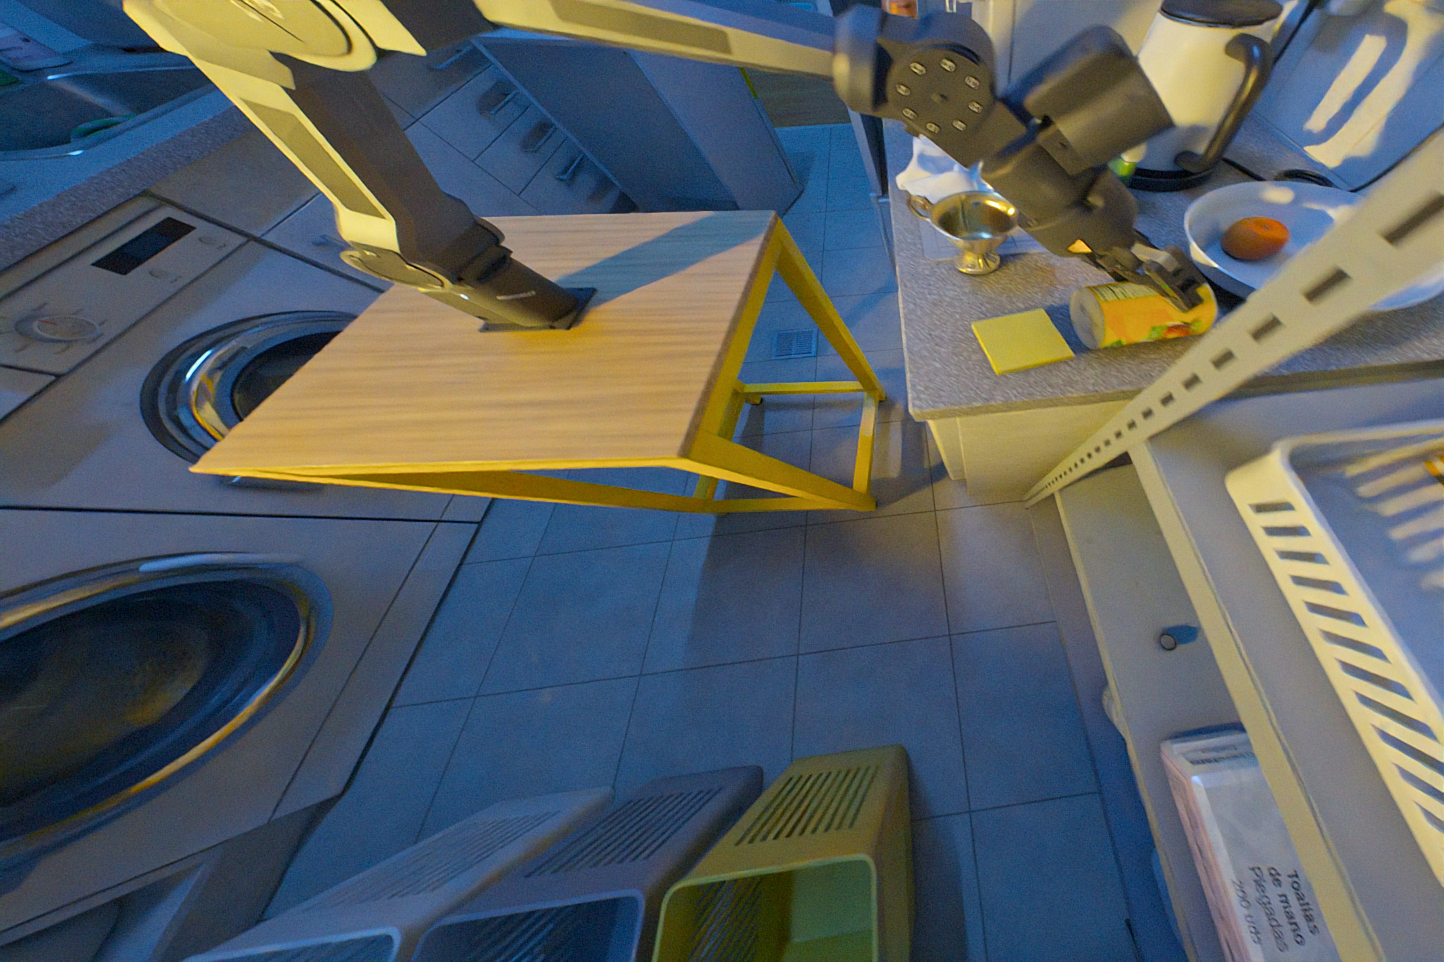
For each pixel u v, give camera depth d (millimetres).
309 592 788
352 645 863
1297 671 252
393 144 284
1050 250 323
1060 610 921
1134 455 366
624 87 1241
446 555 1040
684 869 598
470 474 554
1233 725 521
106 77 906
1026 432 510
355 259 343
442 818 807
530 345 456
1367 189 562
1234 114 438
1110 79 211
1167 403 290
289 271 861
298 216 877
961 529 1112
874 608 1006
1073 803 809
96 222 668
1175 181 565
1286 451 249
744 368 1433
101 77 905
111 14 892
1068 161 255
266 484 771
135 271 692
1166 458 334
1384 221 135
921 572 1052
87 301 649
